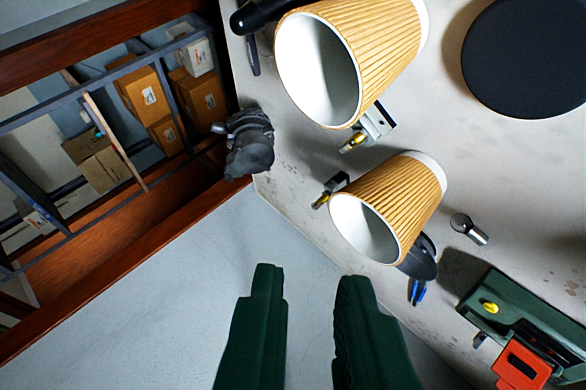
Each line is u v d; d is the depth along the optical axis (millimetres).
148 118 1944
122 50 1960
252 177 877
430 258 481
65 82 1846
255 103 626
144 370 697
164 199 3479
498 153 321
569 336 355
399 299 656
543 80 244
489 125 311
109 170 1969
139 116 1896
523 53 243
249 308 104
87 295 784
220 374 81
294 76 322
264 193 879
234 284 798
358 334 100
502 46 251
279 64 310
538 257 357
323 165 574
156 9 1725
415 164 373
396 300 669
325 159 558
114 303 782
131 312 768
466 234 389
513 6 231
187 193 3512
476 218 389
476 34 259
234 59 589
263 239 865
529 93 256
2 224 2036
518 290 388
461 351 595
